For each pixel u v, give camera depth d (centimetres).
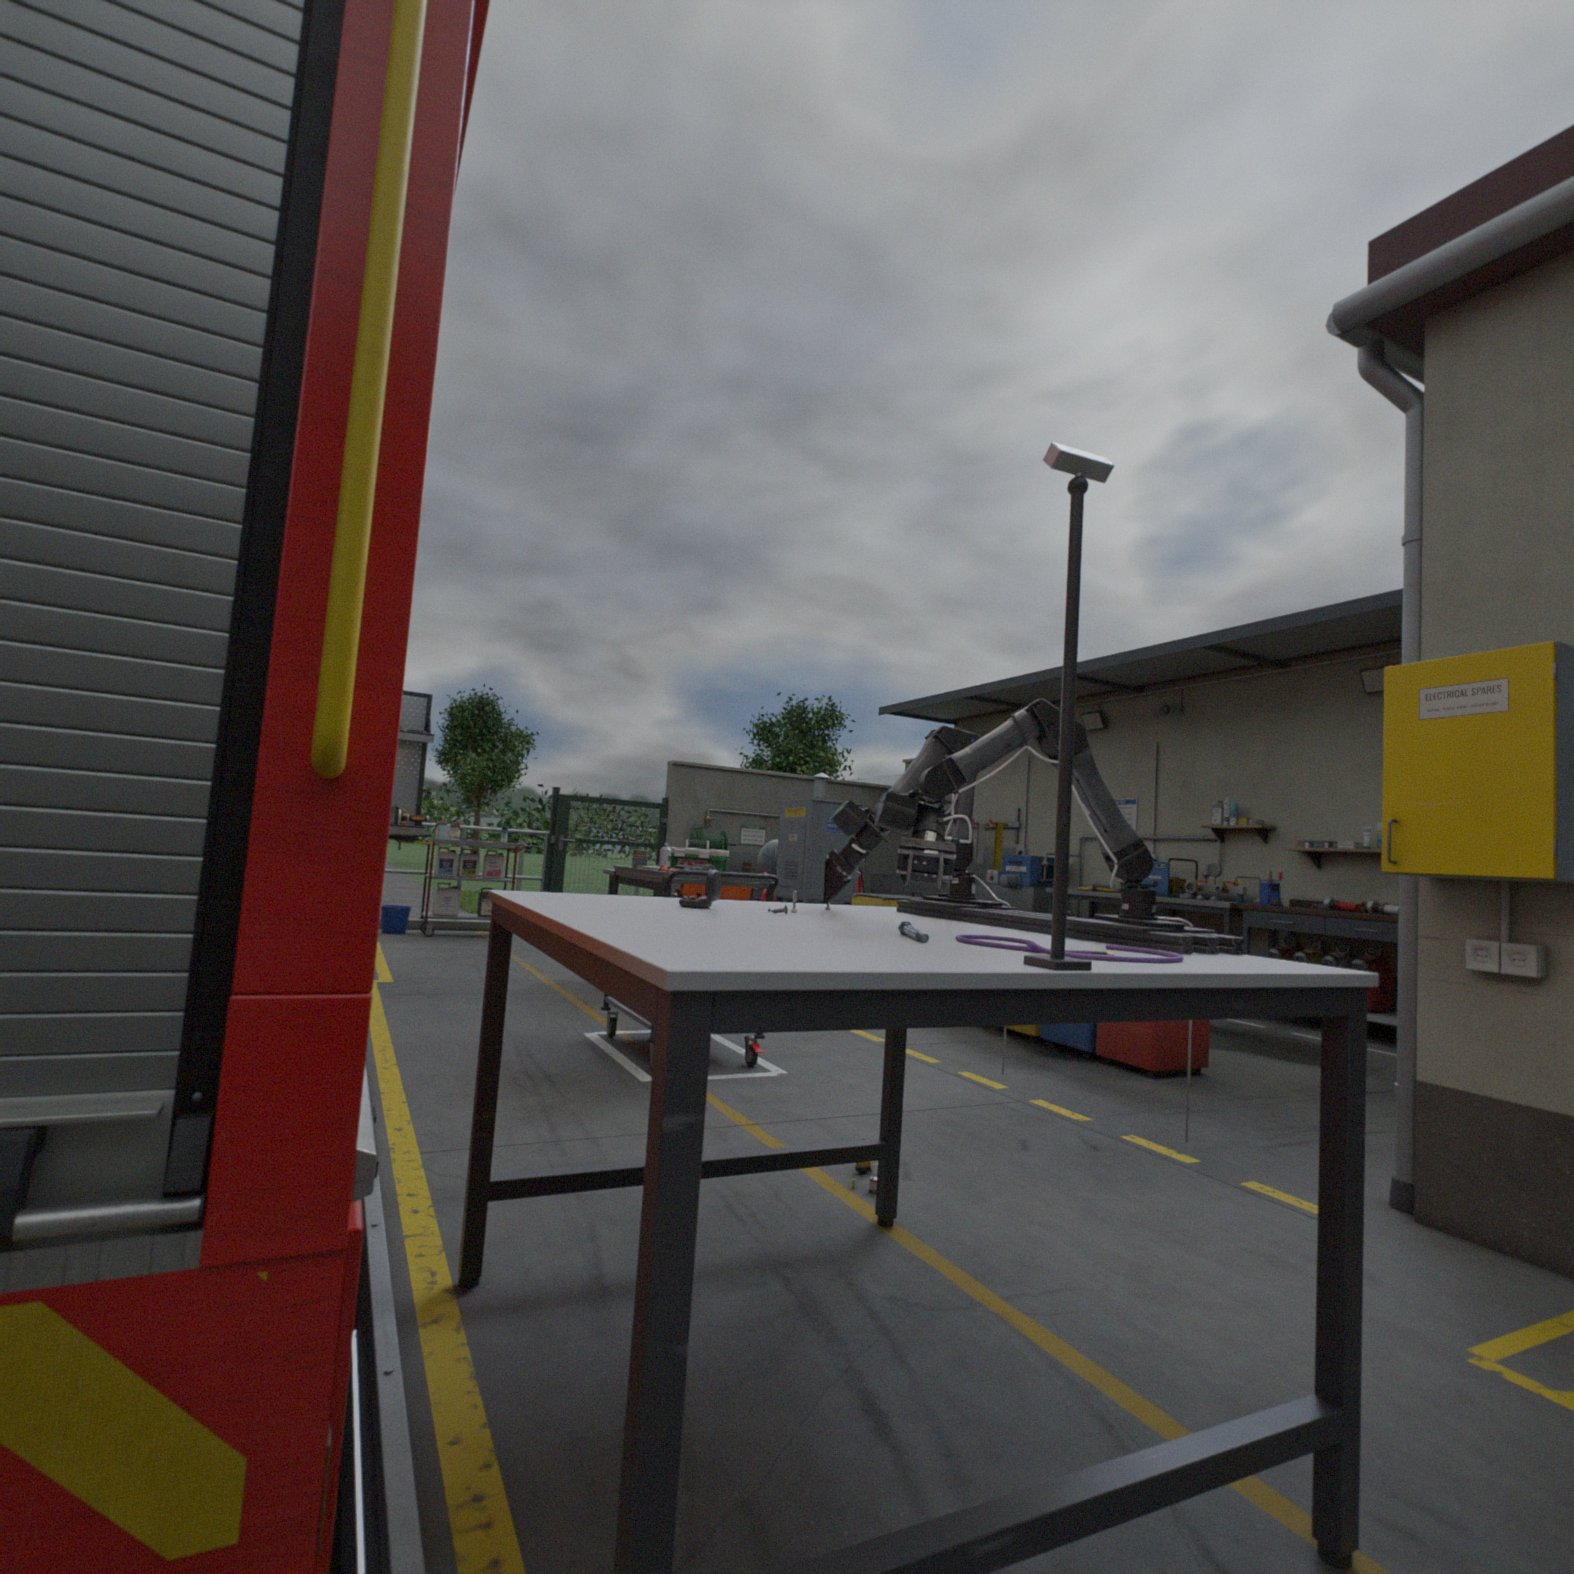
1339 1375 128.4
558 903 169.1
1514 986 249.5
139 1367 71.5
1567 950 239.7
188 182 80.1
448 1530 122.8
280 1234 76.0
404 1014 473.3
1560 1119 237.4
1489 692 239.2
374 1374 149.4
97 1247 70.6
